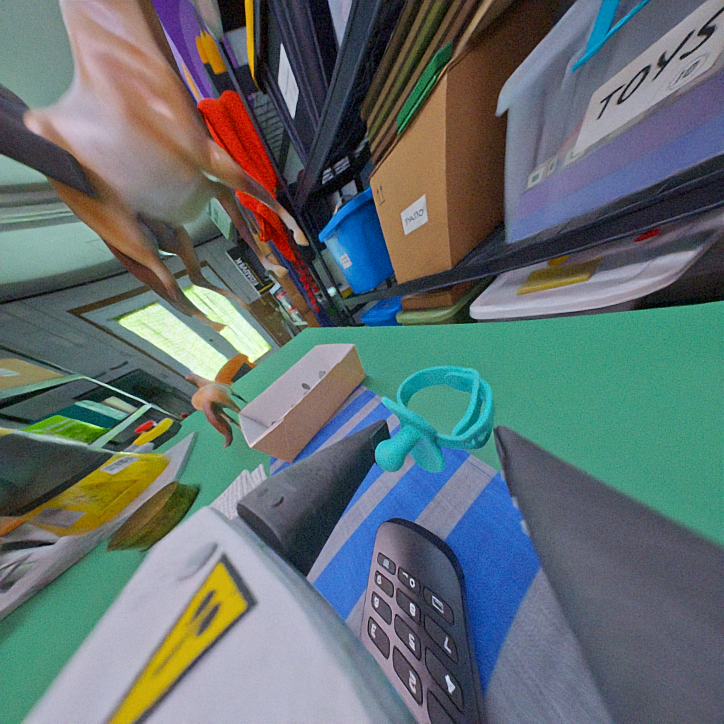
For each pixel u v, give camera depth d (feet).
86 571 1.036
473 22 1.774
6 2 4.363
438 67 1.800
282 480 0.244
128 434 10.079
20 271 8.089
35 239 7.107
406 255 2.831
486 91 2.053
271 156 3.601
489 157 2.326
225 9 3.243
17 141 0.456
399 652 0.321
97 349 10.231
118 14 0.430
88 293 9.751
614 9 1.354
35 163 0.469
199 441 1.604
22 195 6.351
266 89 3.158
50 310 9.501
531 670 0.316
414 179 2.224
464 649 0.301
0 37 4.547
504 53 2.055
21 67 4.805
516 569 0.361
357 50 2.068
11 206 6.407
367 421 0.781
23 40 4.622
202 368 12.352
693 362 0.488
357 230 3.429
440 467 0.309
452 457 0.520
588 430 0.455
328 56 2.682
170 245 0.622
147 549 0.908
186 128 0.452
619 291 1.832
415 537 0.387
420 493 0.495
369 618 0.357
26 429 6.172
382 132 2.428
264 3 2.620
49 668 0.764
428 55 1.985
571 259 2.523
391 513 0.495
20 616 1.044
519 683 0.315
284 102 3.082
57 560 1.165
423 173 2.144
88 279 9.672
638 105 1.477
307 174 3.235
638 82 1.449
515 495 0.195
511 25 2.020
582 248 1.753
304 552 0.189
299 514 0.196
